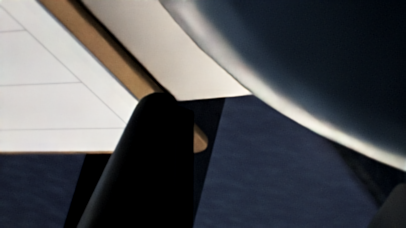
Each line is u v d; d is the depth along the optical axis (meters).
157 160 0.057
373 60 0.139
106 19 0.324
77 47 0.335
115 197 0.054
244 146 0.948
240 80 0.131
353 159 0.904
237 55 0.127
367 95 0.137
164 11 0.313
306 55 0.133
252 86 0.132
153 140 0.058
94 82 0.350
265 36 0.128
